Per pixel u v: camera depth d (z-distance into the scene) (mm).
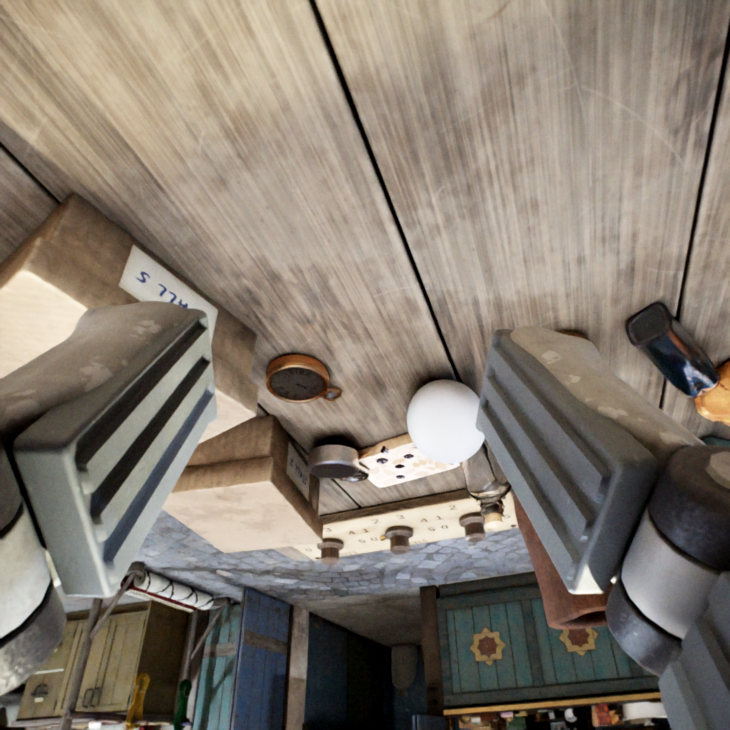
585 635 3111
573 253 309
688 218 291
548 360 57
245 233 286
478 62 219
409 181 265
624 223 292
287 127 239
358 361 385
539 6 203
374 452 483
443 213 282
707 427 491
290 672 3653
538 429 54
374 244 297
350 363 387
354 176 261
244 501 427
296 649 3792
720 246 309
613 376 56
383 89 227
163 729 3527
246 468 409
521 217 286
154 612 3570
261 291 323
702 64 224
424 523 623
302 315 342
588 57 220
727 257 316
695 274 327
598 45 216
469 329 362
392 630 4865
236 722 3005
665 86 231
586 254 310
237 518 456
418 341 370
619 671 2968
